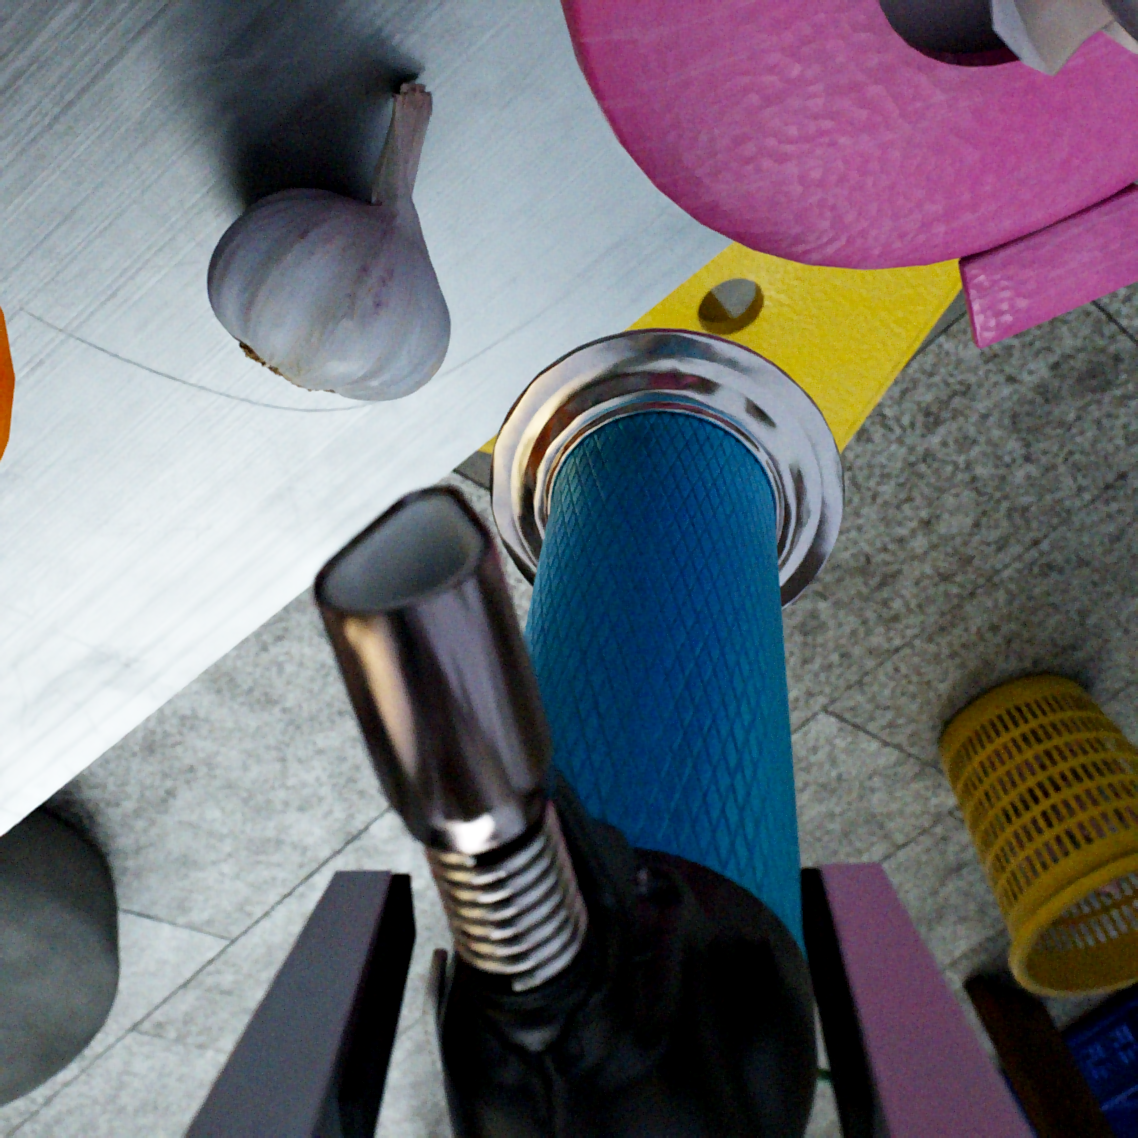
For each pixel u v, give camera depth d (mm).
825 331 732
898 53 224
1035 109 237
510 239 380
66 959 1270
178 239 359
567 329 403
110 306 367
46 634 432
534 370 409
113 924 1332
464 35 341
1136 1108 2289
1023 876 1468
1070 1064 1923
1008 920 1397
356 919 143
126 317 370
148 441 396
